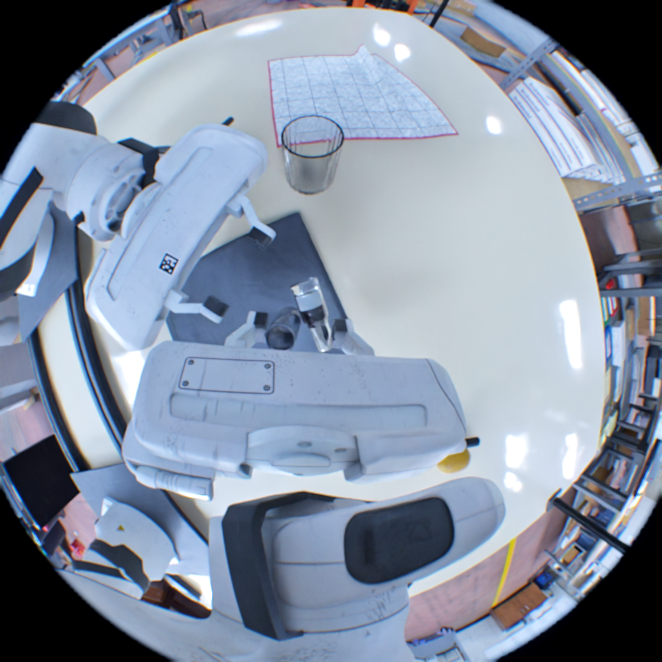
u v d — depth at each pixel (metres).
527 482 0.390
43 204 0.078
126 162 0.121
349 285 0.323
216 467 0.106
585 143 0.390
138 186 0.151
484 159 0.336
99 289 0.142
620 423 1.218
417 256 0.331
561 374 0.379
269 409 0.127
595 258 1.262
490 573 1.373
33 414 0.837
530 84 0.382
